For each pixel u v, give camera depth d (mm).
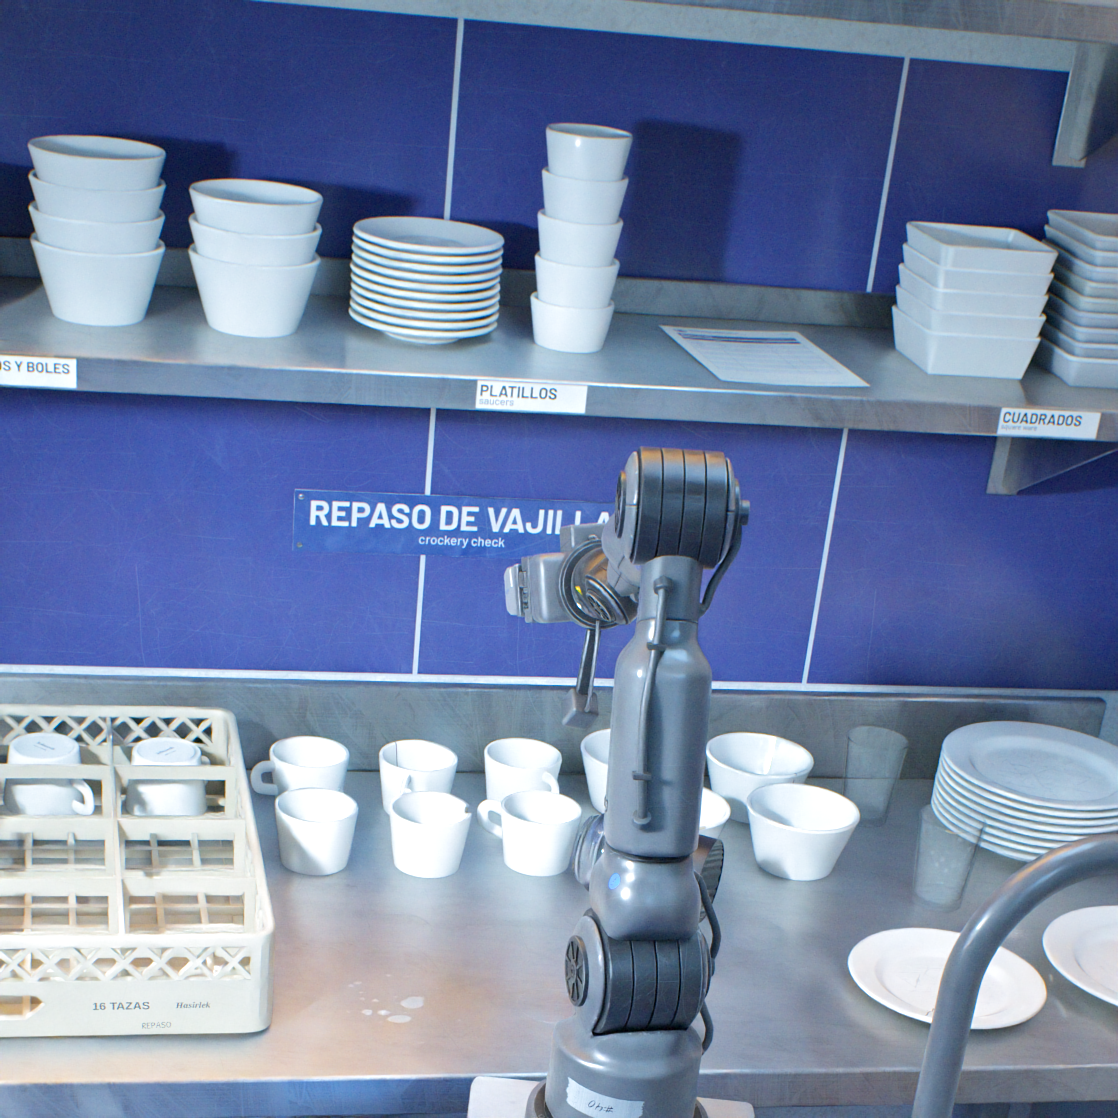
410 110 2068
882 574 2403
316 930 2045
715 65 2099
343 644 2328
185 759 2160
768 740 2404
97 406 2154
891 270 2232
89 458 2179
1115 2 1892
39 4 1965
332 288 2125
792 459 2316
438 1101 1854
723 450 2297
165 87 2019
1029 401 2031
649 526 1315
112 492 2200
